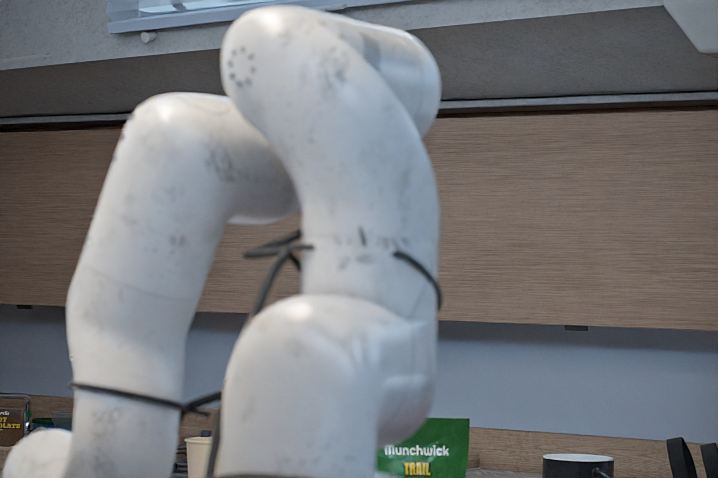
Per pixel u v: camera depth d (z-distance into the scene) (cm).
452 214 310.6
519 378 322.4
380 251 110.6
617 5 259.6
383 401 105.0
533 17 267.7
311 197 112.4
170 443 122.7
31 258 362.1
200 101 122.5
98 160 353.7
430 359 112.1
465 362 328.4
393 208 110.8
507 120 305.6
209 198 121.3
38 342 383.9
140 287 121.6
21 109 362.6
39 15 322.4
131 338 122.2
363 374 103.3
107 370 121.1
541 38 280.9
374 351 104.5
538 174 302.1
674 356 306.8
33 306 385.1
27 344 385.6
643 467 297.9
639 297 291.4
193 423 348.1
